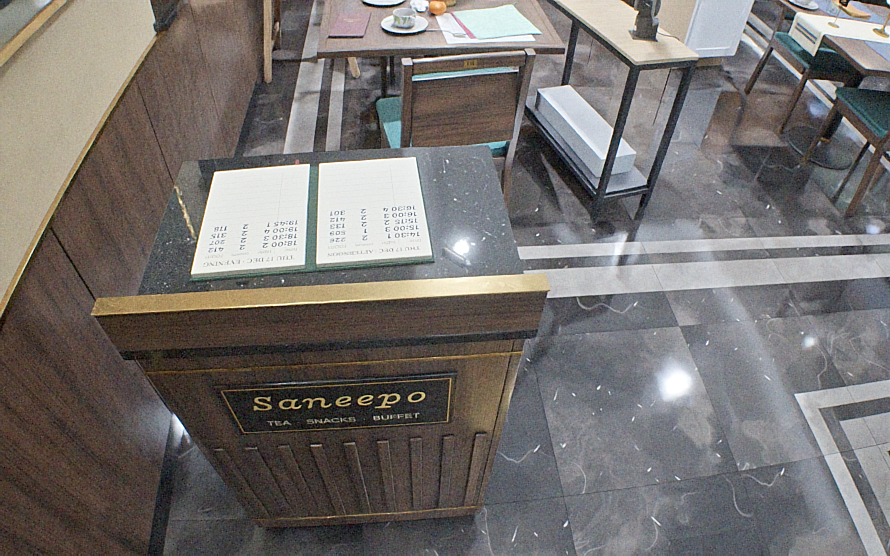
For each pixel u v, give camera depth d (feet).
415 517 4.917
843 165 9.339
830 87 11.597
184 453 5.527
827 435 5.791
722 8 10.325
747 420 5.935
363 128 9.476
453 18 6.912
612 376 6.312
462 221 3.306
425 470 4.101
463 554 4.978
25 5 3.093
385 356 2.915
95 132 4.145
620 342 6.632
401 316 2.611
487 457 4.034
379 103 7.156
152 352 2.647
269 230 3.151
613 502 5.325
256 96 9.923
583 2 7.280
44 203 3.479
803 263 7.637
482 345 2.923
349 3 7.220
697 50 10.943
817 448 5.686
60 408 3.473
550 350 6.536
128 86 4.691
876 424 5.870
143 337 2.551
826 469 5.513
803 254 7.765
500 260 3.104
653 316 6.909
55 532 3.217
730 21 10.628
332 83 10.515
